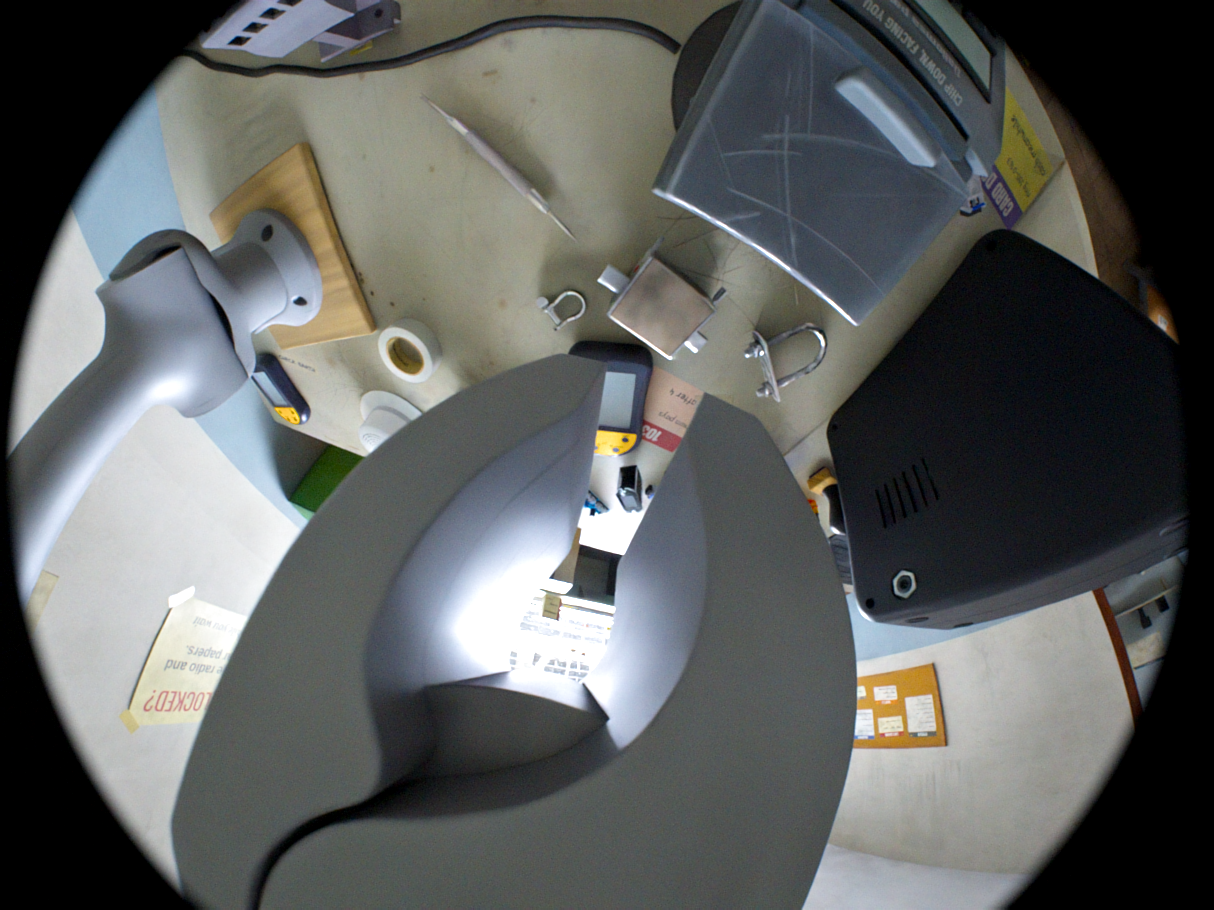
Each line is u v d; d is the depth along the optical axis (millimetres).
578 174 122
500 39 62
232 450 263
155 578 145
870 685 1563
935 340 116
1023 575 54
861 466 176
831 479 262
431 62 67
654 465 311
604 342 201
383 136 96
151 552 142
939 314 112
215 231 111
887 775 1068
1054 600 55
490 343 218
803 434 246
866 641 1773
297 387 272
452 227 147
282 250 123
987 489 79
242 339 123
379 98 77
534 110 94
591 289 178
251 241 108
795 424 239
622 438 256
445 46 59
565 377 57
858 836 936
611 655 71
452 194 130
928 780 806
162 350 67
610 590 2587
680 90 78
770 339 174
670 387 231
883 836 797
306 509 411
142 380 60
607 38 63
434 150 108
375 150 102
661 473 320
